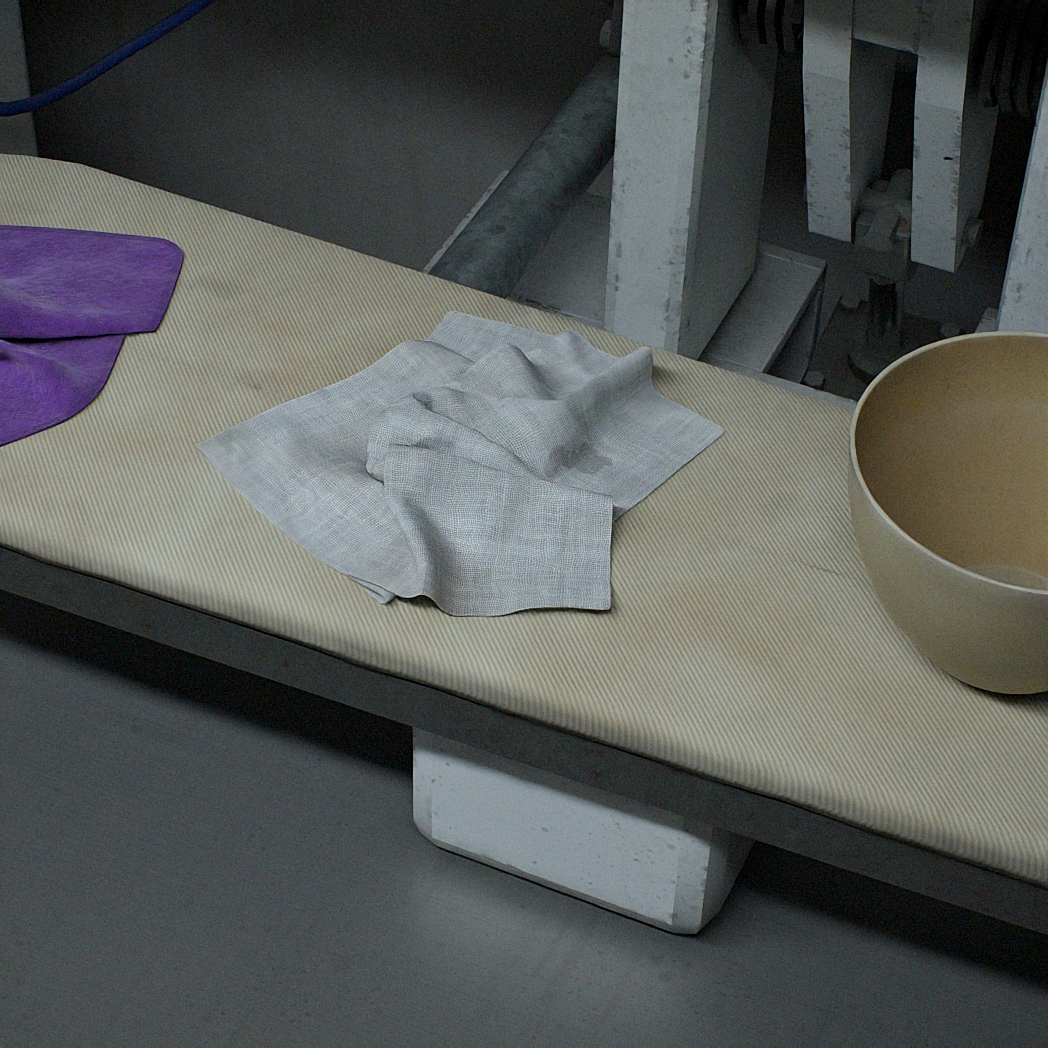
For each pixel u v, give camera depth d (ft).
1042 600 3.555
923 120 4.974
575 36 6.943
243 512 4.205
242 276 4.676
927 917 4.427
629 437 4.362
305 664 4.144
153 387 4.430
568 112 5.883
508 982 4.302
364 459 4.295
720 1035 4.232
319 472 4.228
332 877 4.459
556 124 5.850
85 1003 4.243
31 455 4.297
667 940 4.377
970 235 5.354
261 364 4.485
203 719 4.728
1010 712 3.912
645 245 5.284
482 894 4.441
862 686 3.949
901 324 5.742
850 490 3.774
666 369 4.518
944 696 3.935
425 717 4.110
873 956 4.362
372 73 7.335
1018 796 3.794
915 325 5.937
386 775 4.639
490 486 4.140
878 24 4.812
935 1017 4.269
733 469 4.313
